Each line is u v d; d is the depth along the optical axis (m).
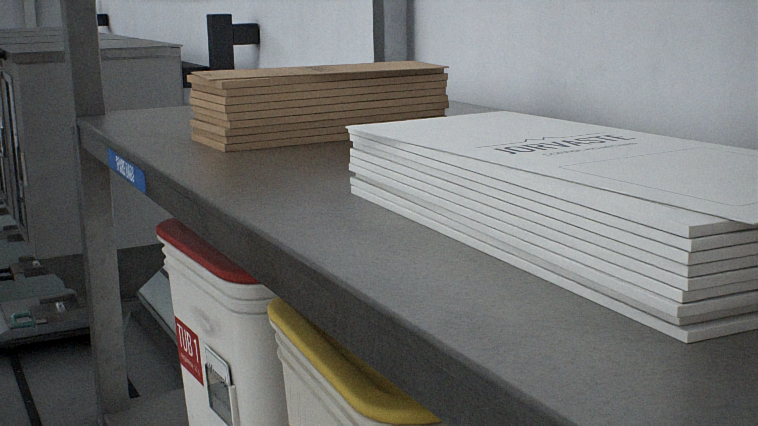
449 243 0.558
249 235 0.616
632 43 0.960
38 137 1.818
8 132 2.074
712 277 0.395
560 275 0.474
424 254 0.536
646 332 0.409
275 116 0.905
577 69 1.042
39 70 1.798
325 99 0.929
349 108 0.941
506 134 0.624
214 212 0.683
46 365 2.916
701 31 0.876
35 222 1.844
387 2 1.329
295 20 1.754
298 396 0.813
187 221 0.762
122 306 2.056
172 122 1.108
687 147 0.559
